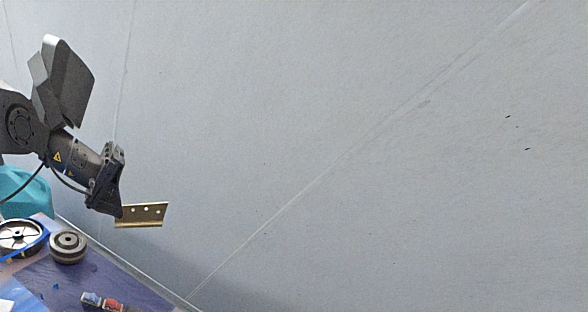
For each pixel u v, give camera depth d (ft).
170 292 5.028
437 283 2.412
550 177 1.904
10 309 1.784
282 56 2.209
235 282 3.718
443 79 1.879
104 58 3.270
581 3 1.653
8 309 1.774
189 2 2.450
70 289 2.009
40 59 0.806
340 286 2.838
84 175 1.043
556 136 1.829
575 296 2.134
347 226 2.501
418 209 2.212
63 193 5.943
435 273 2.379
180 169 3.283
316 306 3.134
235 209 3.071
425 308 2.559
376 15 1.910
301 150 2.398
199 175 3.145
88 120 4.003
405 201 2.221
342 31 2.001
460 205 2.106
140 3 2.722
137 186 4.002
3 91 0.711
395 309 2.688
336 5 1.977
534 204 1.978
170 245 4.235
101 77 3.432
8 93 0.721
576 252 2.022
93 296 1.773
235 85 2.471
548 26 1.702
